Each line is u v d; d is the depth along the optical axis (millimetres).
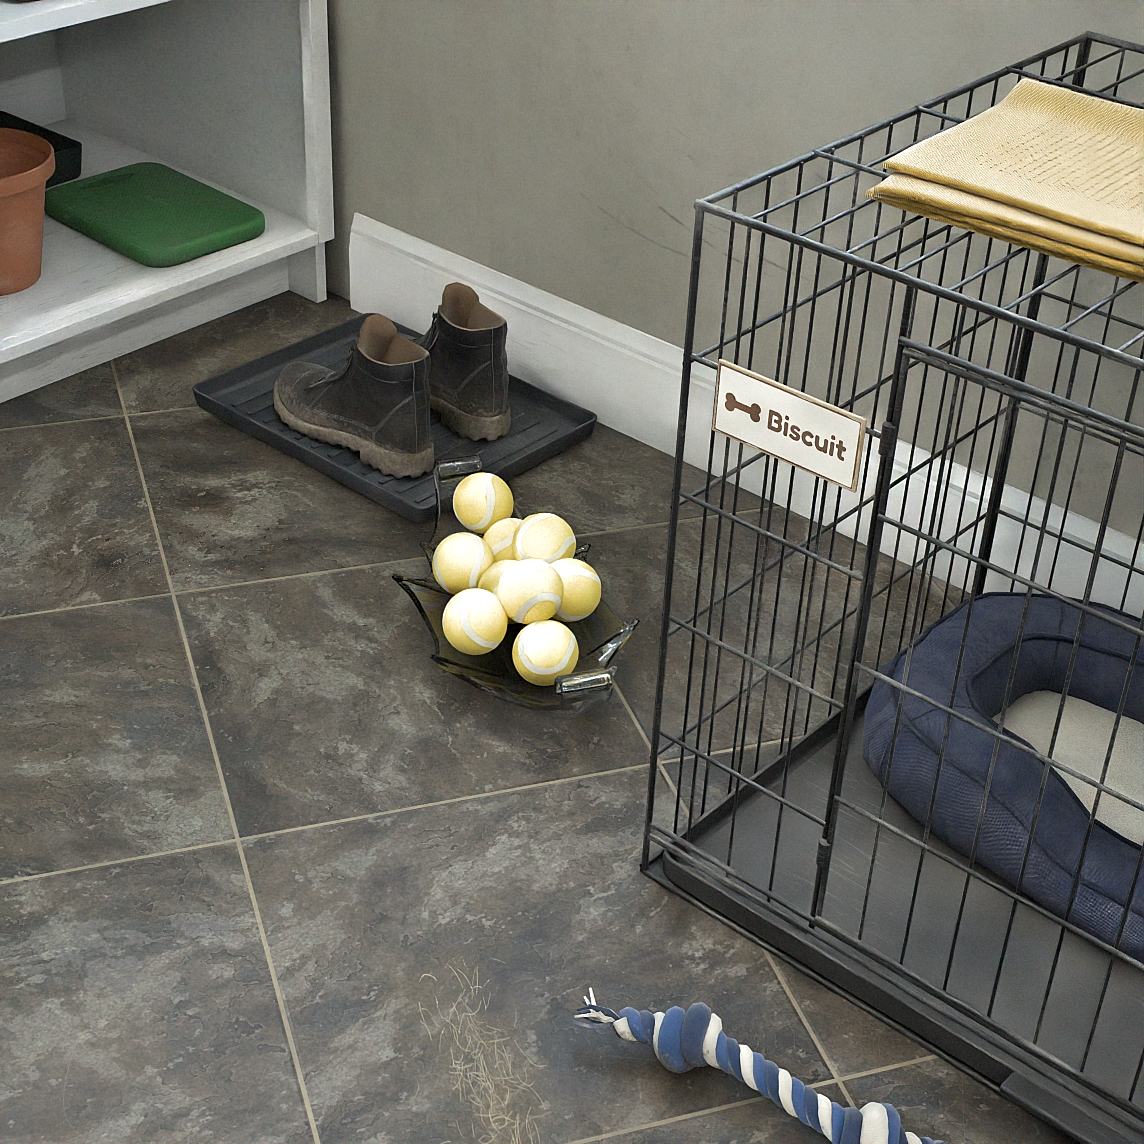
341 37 2439
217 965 1567
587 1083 1478
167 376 2434
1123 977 1580
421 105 2389
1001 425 1989
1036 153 1376
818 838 1711
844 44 1930
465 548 1960
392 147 2458
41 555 2072
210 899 1632
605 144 2206
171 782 1760
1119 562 1902
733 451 2243
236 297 2594
